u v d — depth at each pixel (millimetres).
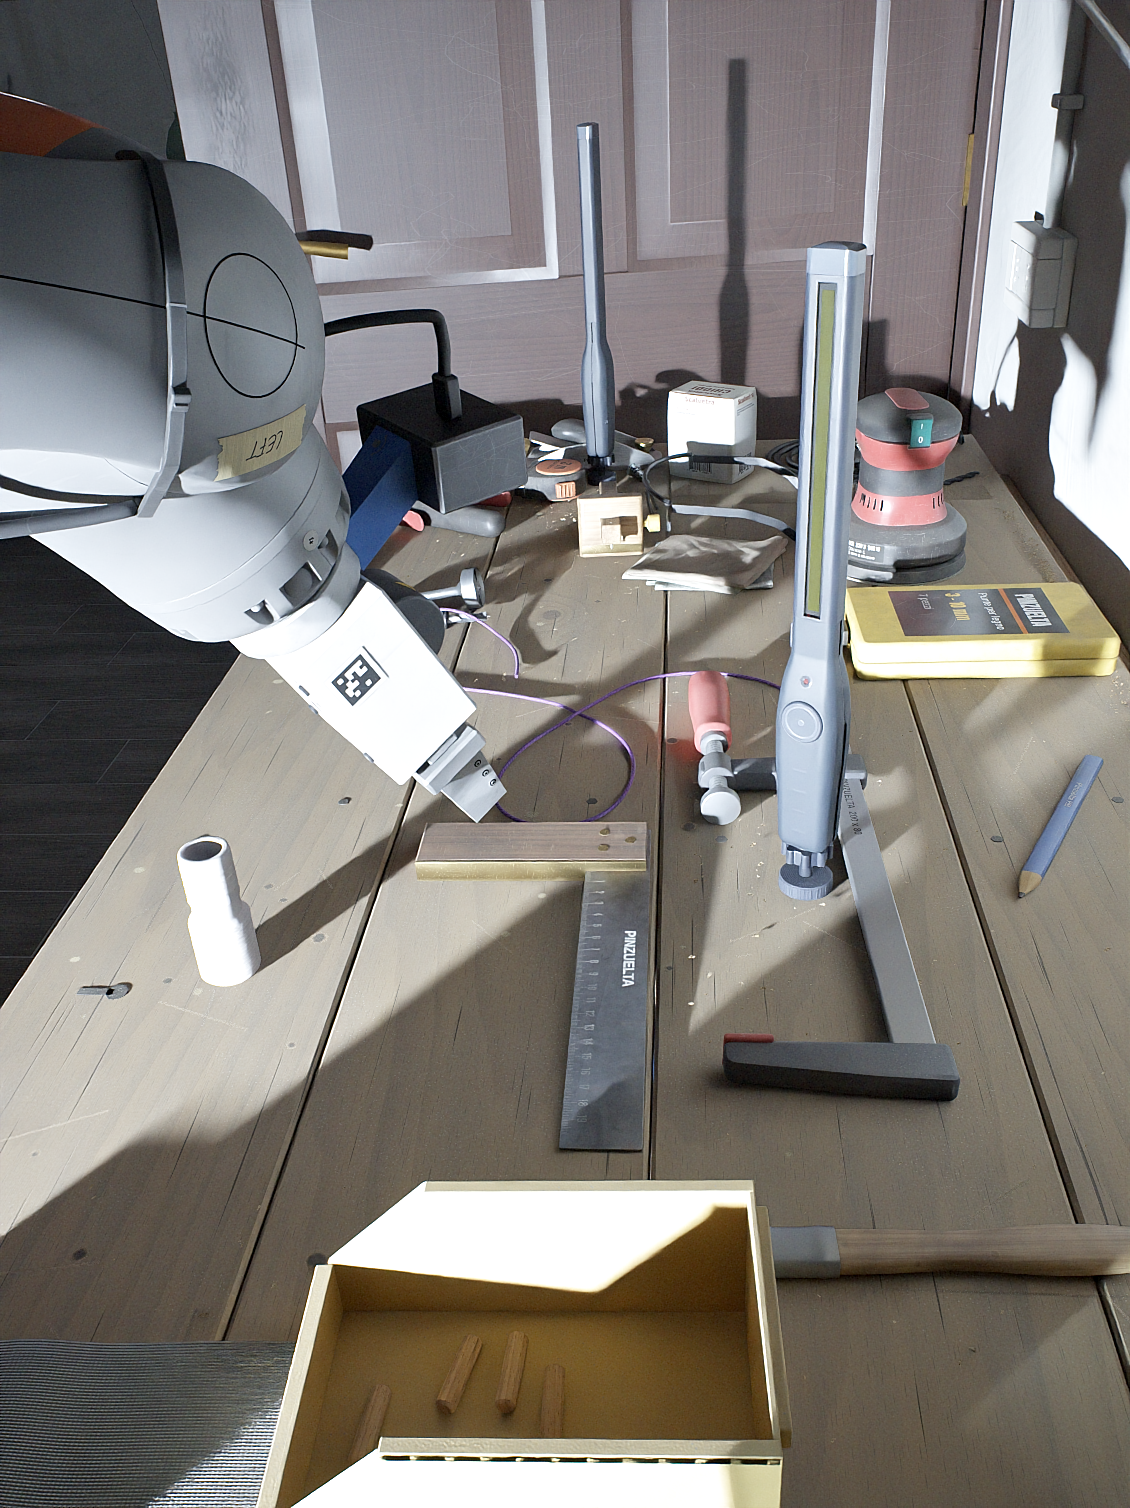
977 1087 606
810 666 669
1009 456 1450
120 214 361
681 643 1040
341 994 692
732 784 829
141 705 2762
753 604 1099
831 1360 489
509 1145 590
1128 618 1062
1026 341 1371
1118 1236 517
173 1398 483
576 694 972
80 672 2921
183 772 902
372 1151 591
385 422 552
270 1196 574
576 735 918
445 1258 497
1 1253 553
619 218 1567
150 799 873
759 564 1127
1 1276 542
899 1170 566
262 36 1435
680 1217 480
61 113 410
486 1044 649
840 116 1536
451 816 834
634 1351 493
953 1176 561
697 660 1012
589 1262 495
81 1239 557
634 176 1551
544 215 1563
